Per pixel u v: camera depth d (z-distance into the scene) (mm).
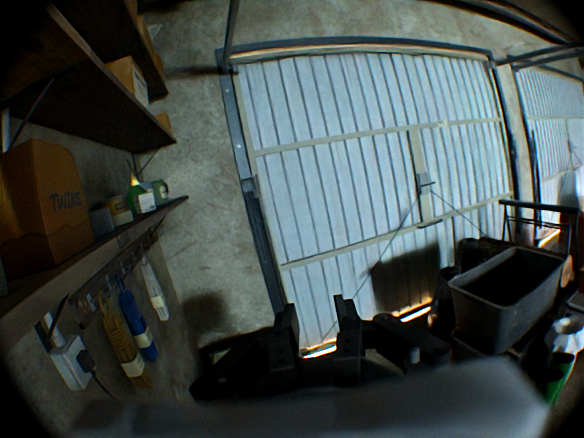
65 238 281
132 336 762
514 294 1339
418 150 2082
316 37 1748
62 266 246
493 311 1096
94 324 614
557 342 949
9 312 120
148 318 1072
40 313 160
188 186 1679
